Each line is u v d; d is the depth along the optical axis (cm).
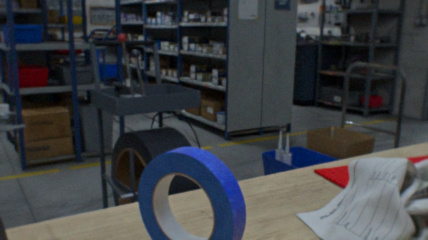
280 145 235.5
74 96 323.0
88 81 374.1
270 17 401.5
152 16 596.0
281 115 432.9
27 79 346.2
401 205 29.1
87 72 371.1
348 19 580.2
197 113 454.5
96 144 349.8
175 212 36.4
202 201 38.8
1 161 335.3
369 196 30.9
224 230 25.7
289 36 417.8
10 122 383.1
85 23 413.0
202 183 26.0
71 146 336.2
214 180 25.5
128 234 32.5
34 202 258.6
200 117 449.6
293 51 424.2
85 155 337.3
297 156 253.1
